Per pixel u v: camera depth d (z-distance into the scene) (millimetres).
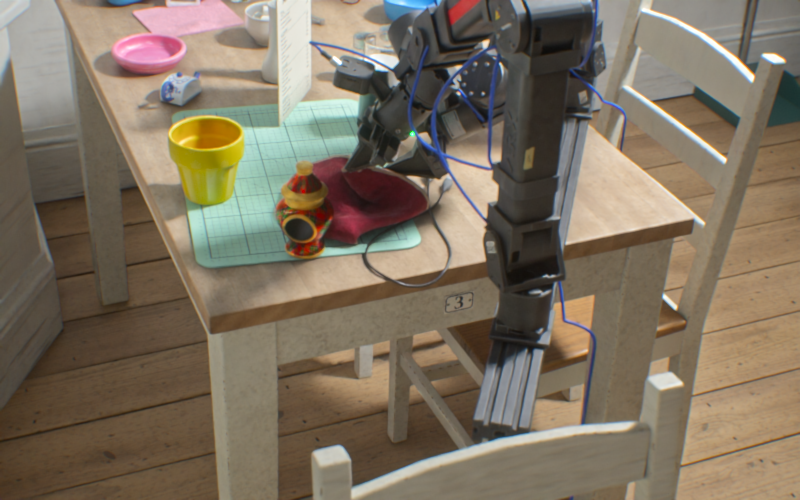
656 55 2067
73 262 2932
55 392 2533
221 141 1737
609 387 1877
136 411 2503
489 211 1397
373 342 1656
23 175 2475
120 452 2389
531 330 1417
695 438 2467
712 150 1972
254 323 1532
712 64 1942
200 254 1611
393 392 2364
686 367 2097
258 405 1629
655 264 1772
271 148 1857
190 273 1580
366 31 2242
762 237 3107
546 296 1399
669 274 2957
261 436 1660
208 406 2511
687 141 2016
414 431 2463
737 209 1943
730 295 2890
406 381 2352
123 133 1891
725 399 2571
